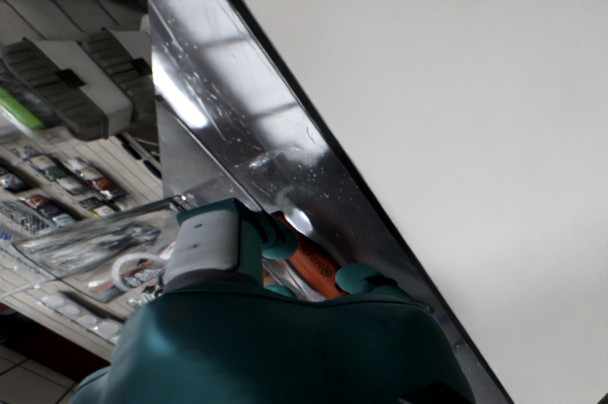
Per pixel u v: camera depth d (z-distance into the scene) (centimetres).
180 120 16.6
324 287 22.2
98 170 313.7
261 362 5.6
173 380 5.3
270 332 6.1
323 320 7.0
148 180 334.7
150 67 130.9
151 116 149.7
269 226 13.0
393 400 6.7
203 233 8.9
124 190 327.1
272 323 6.3
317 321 6.9
